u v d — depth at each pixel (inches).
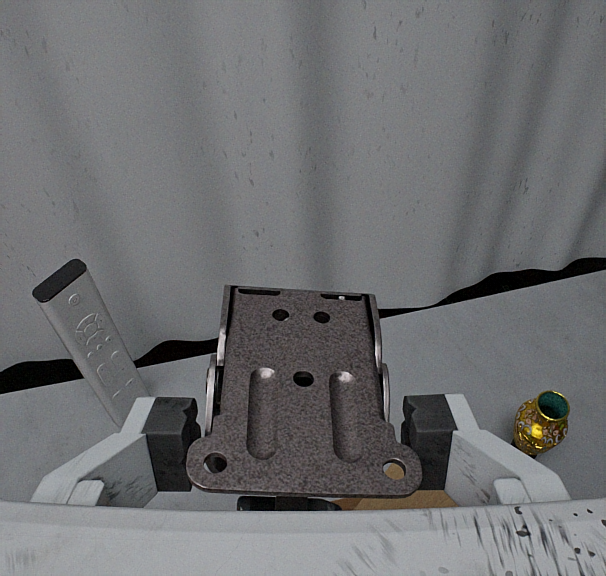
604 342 19.28
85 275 13.74
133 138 13.68
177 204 15.57
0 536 3.10
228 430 4.53
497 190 17.82
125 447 4.44
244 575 2.86
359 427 4.69
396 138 15.24
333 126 14.98
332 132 15.11
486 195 17.84
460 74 13.71
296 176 15.25
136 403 5.08
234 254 18.25
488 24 12.77
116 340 15.90
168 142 14.02
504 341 19.66
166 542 3.08
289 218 16.39
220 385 5.65
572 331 19.72
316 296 5.88
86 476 4.10
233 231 17.53
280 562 2.94
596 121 16.45
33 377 46.98
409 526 3.15
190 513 3.35
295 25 12.04
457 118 14.74
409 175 16.22
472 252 19.91
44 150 13.14
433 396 5.03
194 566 2.92
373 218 17.67
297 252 17.47
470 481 4.43
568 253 21.10
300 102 13.59
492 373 18.80
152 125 13.50
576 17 13.75
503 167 17.09
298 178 15.33
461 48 13.16
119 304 17.95
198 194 15.68
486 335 19.89
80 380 19.66
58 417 18.66
